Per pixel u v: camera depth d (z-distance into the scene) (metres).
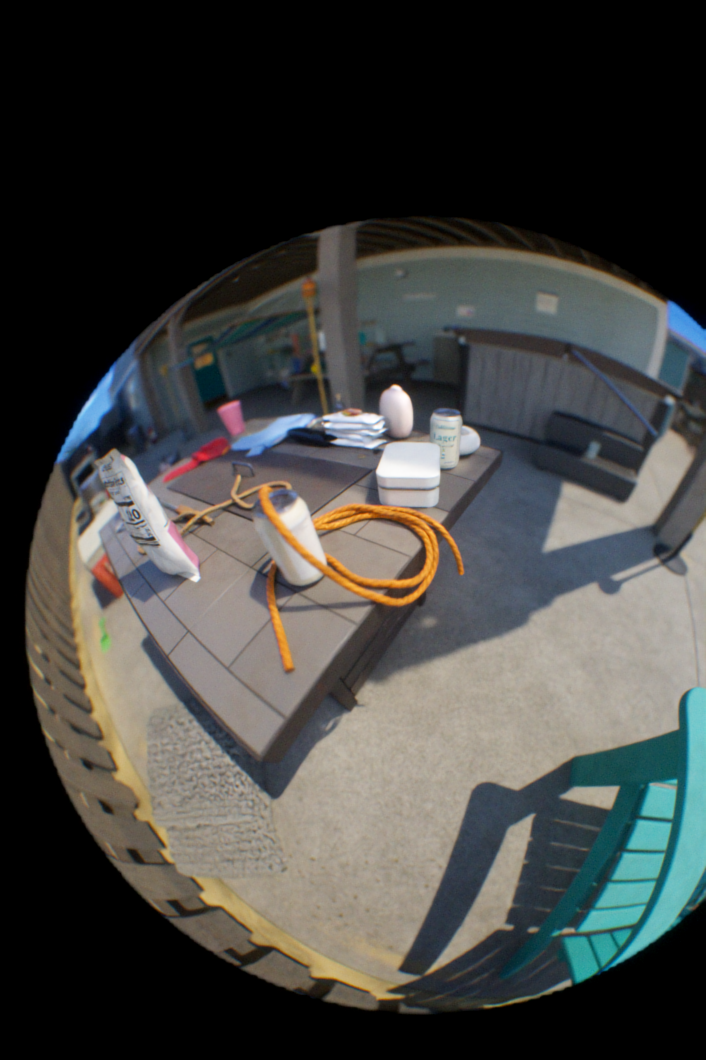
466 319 2.850
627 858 0.357
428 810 0.678
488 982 0.303
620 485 1.594
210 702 0.252
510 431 2.223
